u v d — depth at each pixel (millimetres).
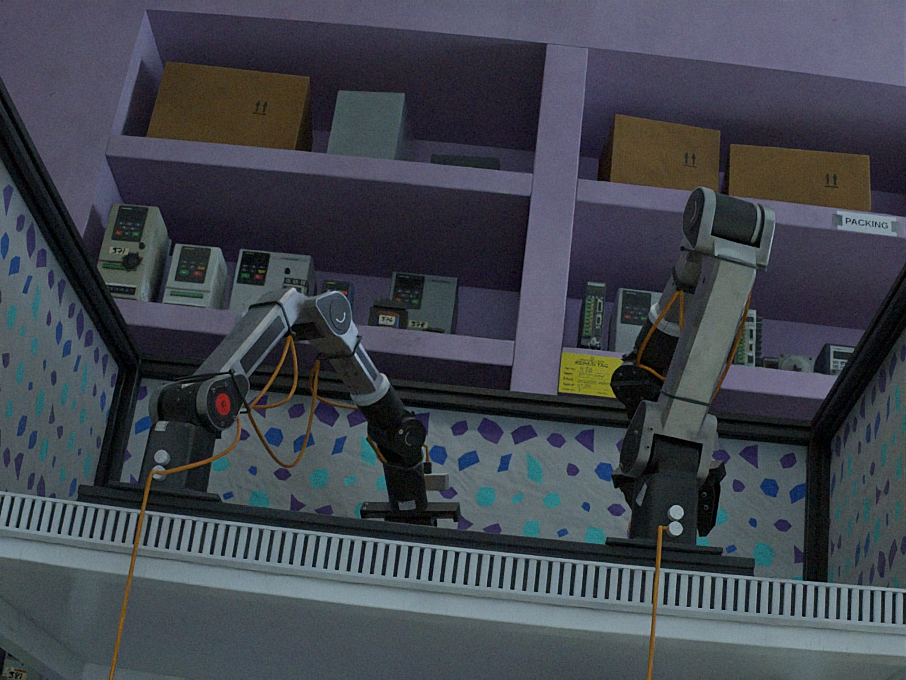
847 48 3329
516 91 3527
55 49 3319
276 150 3195
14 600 2017
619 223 3213
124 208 3126
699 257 1633
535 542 1536
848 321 3526
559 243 3098
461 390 2694
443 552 1493
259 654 2131
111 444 2666
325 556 1492
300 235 3452
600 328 3015
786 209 3138
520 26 3344
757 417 2661
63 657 2328
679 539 1538
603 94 3493
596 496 2642
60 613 2055
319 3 3372
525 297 3042
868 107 3389
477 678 2092
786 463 2663
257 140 3294
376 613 1535
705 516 1769
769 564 2580
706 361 1581
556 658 1889
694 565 1527
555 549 1533
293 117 3325
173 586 1543
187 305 3102
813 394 2949
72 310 2408
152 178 3269
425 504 2088
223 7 3368
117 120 3260
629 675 1947
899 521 2074
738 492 2640
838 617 1454
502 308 3583
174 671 2402
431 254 3464
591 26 3346
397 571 1484
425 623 1778
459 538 1539
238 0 3377
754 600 1461
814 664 1770
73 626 2140
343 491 2653
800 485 2644
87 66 3296
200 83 3352
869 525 2259
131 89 3342
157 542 1500
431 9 3365
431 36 3354
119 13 3363
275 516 1552
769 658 1759
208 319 3017
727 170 3342
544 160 3187
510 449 2684
